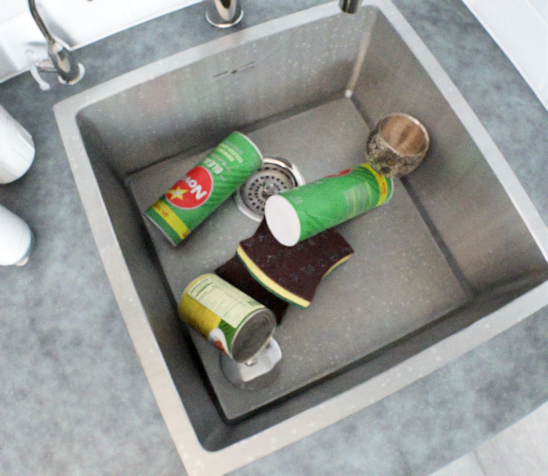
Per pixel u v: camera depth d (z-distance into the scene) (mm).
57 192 444
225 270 603
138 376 396
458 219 572
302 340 604
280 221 554
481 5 505
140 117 541
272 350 580
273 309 590
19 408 384
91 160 470
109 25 492
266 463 377
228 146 611
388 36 533
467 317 494
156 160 653
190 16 511
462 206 549
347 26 547
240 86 575
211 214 653
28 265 422
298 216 520
